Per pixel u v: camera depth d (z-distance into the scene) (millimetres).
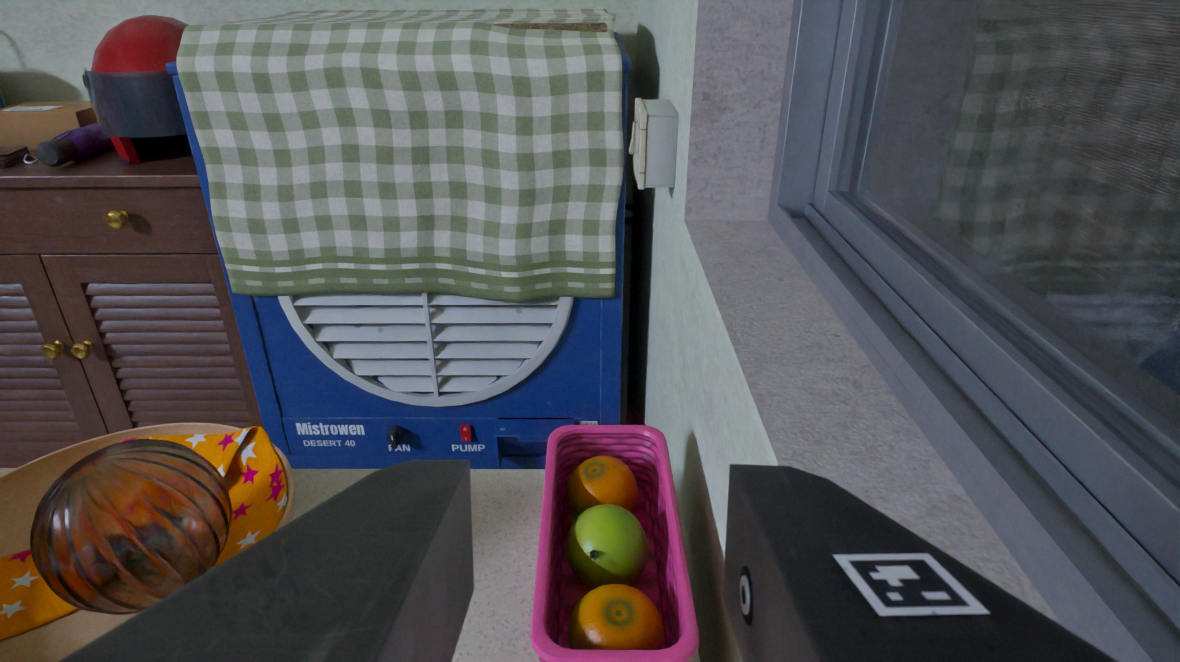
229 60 929
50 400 1424
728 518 119
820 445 372
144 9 1408
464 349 1138
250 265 1060
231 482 598
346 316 1111
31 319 1329
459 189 1002
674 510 526
